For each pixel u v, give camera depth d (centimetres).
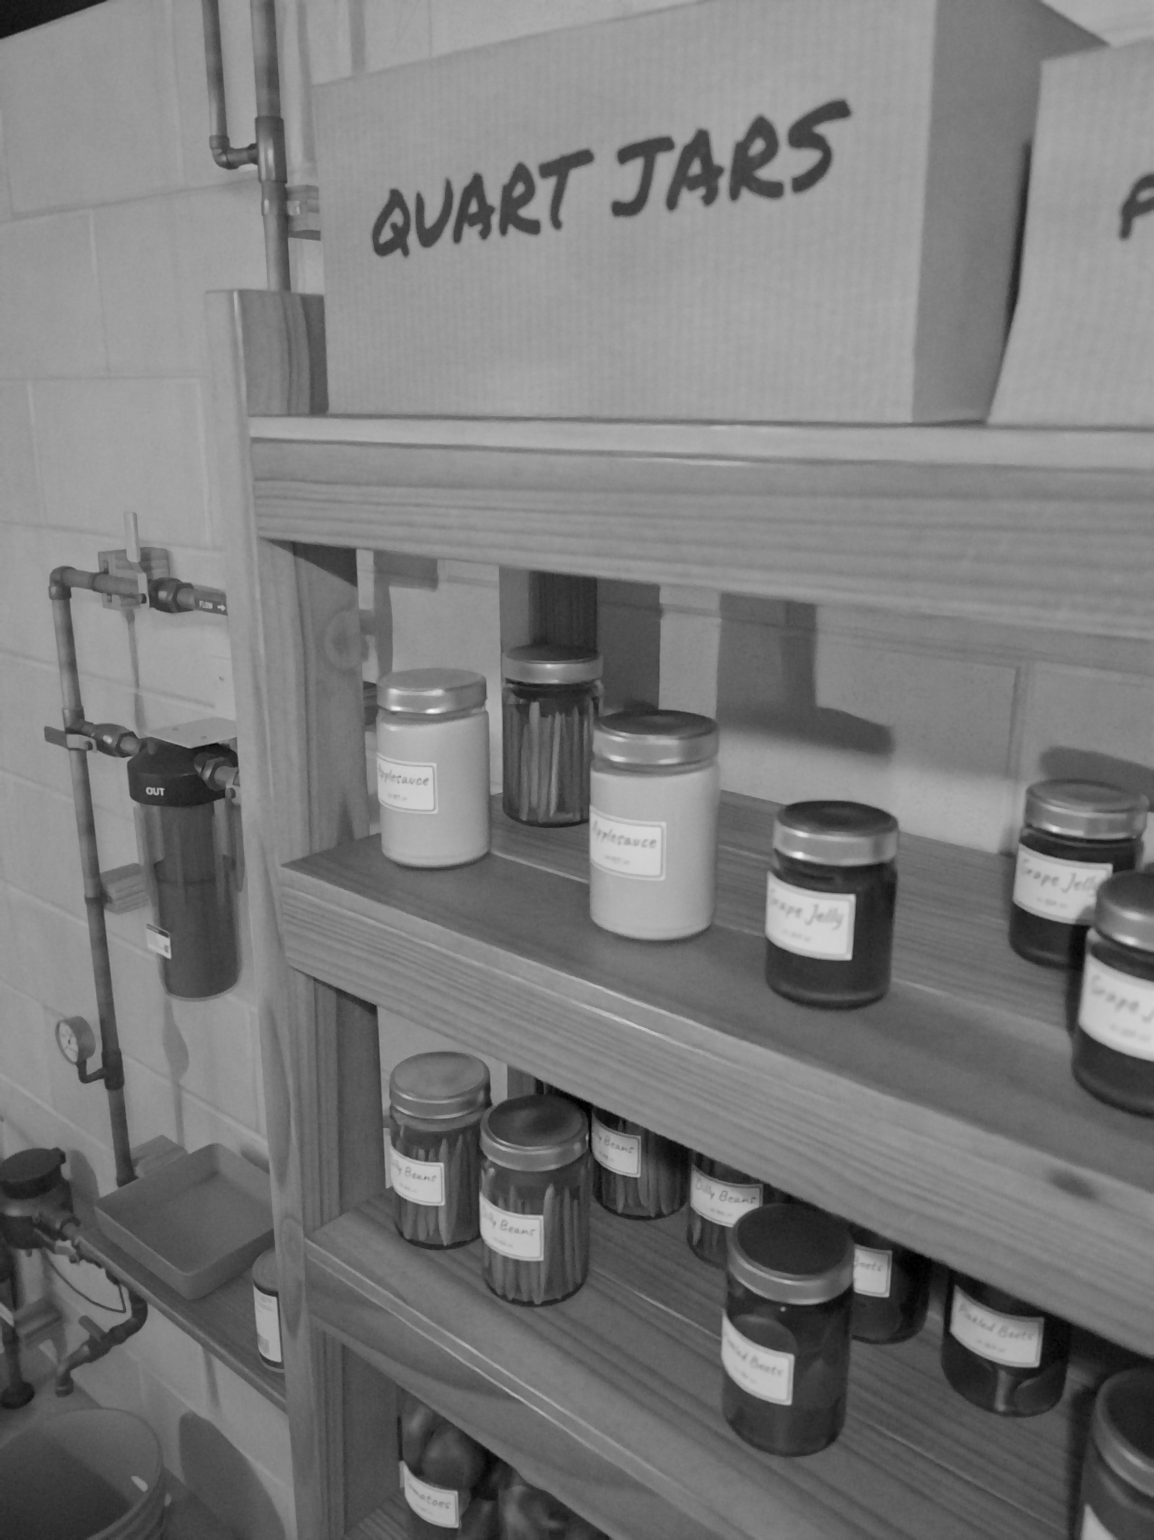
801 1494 76.8
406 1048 149.7
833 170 56.8
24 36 157.3
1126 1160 56.3
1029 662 91.7
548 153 66.0
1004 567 52.5
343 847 94.9
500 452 69.3
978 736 95.1
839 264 57.6
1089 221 52.0
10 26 180.1
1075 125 51.7
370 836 97.3
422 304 74.0
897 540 55.3
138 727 174.2
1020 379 54.9
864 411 58.1
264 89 117.3
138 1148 191.0
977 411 62.2
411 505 74.7
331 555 90.2
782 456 58.0
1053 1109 60.3
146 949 186.5
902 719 98.9
